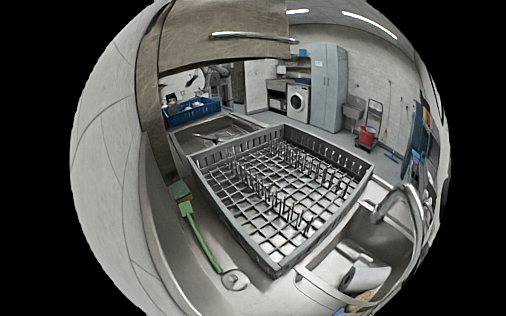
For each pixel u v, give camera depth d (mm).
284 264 246
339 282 406
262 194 517
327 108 2932
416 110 1062
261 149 781
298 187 546
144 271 68
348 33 1895
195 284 144
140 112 396
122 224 85
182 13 258
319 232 298
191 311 61
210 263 329
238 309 212
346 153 568
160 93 2480
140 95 367
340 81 2509
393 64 1399
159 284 76
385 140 2404
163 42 315
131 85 271
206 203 511
